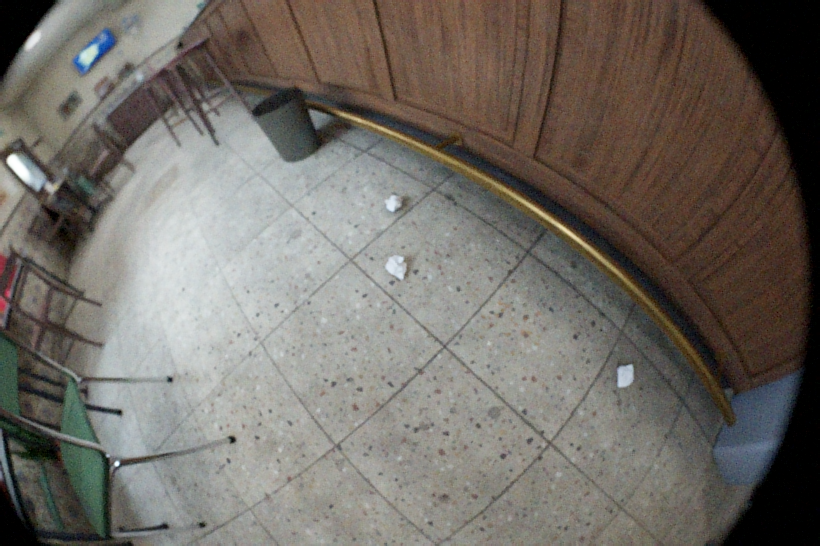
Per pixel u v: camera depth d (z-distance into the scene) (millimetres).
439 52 562
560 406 545
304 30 808
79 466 230
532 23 308
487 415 582
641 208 432
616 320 592
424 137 972
